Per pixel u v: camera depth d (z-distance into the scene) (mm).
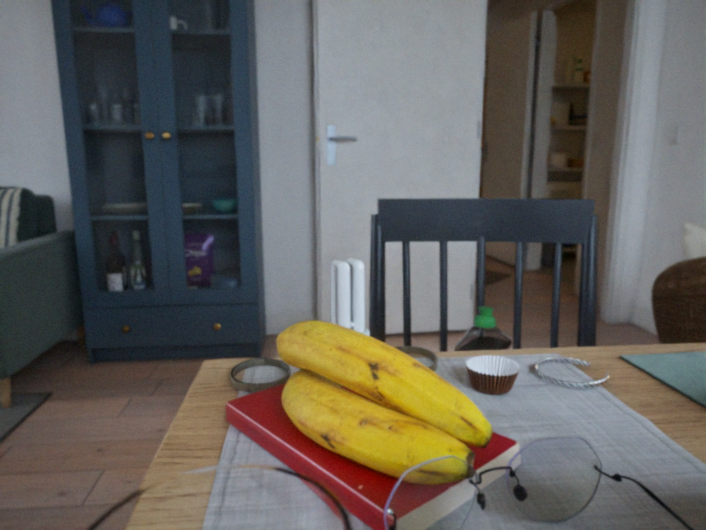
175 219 2418
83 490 1560
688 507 303
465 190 2829
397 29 2610
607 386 468
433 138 2745
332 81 2602
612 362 524
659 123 2901
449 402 314
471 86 2729
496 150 5021
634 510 301
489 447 337
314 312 2956
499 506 303
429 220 946
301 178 2824
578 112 5107
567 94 5064
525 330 3021
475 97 2743
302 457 326
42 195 2611
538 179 4521
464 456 289
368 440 300
